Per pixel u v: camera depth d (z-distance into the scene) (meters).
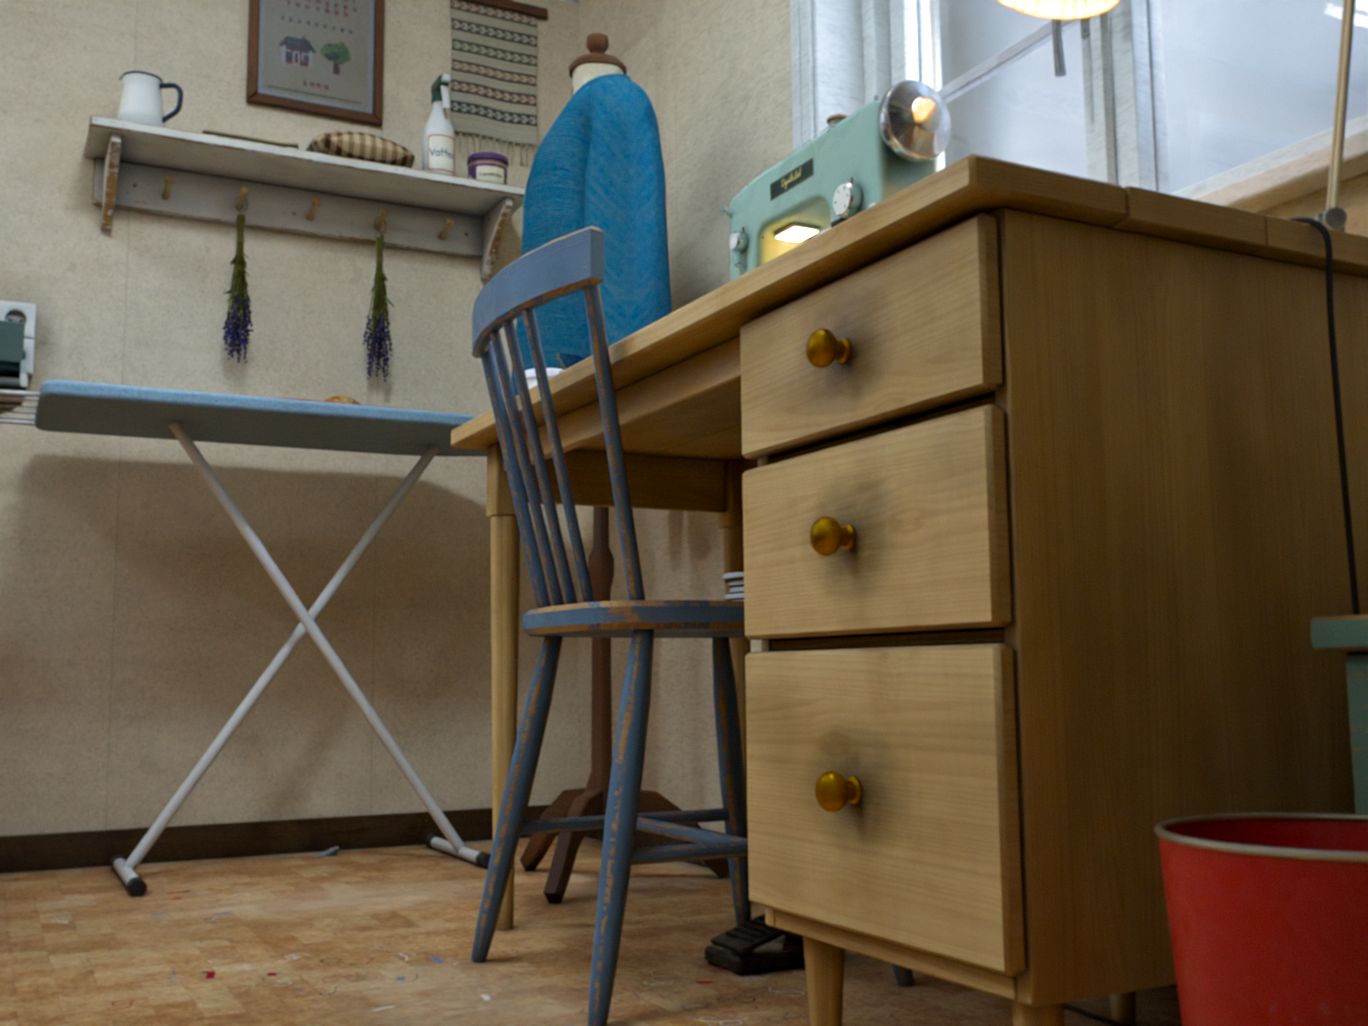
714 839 1.581
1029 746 0.962
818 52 2.344
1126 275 1.058
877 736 1.082
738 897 1.888
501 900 1.724
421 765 2.961
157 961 1.744
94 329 2.745
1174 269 1.084
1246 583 1.083
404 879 2.431
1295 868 0.688
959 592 0.999
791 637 1.211
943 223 1.044
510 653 1.973
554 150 2.365
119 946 1.845
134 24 2.846
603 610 1.512
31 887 2.379
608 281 2.245
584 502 2.067
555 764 3.105
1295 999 0.688
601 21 3.205
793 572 1.205
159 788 2.709
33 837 2.585
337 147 2.848
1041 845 0.957
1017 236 1.009
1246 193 1.458
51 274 2.719
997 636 0.992
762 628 1.249
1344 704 1.122
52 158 2.743
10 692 2.604
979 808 0.968
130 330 2.777
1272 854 0.694
